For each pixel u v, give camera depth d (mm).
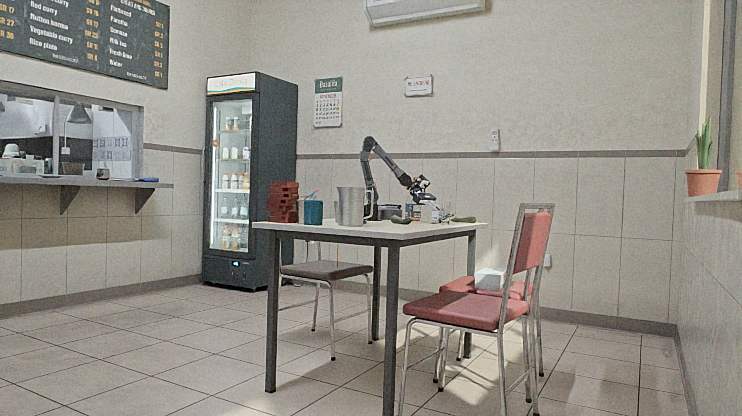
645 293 3336
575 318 3554
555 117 3612
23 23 3202
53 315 3335
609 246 3443
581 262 3532
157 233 4189
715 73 2355
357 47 4428
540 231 1894
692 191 2191
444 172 4034
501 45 3800
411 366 1988
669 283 3267
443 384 2259
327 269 2733
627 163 3385
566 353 2886
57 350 2634
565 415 2047
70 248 3555
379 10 4122
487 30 3853
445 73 4024
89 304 3683
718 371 1442
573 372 2568
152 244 4150
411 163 4177
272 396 2144
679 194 3237
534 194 3689
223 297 4089
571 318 3567
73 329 3029
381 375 2439
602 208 3463
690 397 2164
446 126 4023
